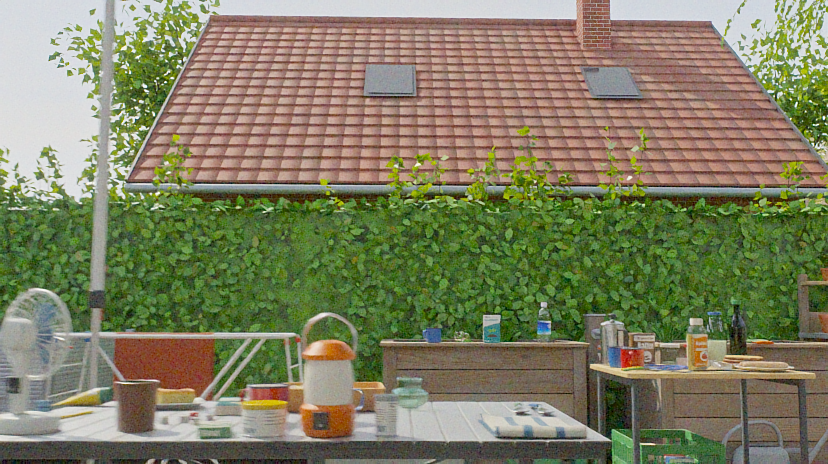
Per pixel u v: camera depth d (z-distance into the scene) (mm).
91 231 5296
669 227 5388
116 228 5302
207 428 1474
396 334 5272
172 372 3310
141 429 1556
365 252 5323
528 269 5337
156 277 5217
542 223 5337
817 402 4438
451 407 2003
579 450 1502
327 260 5294
